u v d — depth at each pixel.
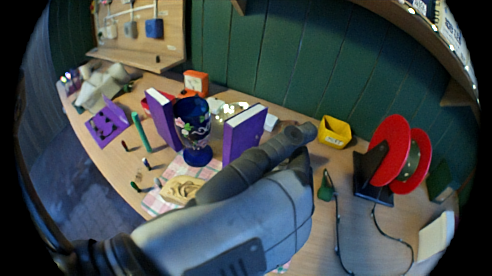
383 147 0.308
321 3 0.327
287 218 0.071
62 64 0.628
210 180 0.083
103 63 0.814
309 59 0.448
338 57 0.404
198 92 0.562
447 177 0.221
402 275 0.117
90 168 1.080
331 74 0.449
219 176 0.083
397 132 0.273
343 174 0.390
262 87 0.582
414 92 0.318
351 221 0.286
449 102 0.201
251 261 0.059
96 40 0.874
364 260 0.205
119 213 0.891
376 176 0.307
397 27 0.249
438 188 0.259
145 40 0.613
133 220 0.891
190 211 0.065
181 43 0.552
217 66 0.605
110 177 0.292
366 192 0.333
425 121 0.331
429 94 0.280
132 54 0.635
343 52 0.386
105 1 0.483
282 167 0.159
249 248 0.059
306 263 0.221
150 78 0.656
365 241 0.242
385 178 0.266
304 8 0.358
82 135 0.356
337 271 0.199
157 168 0.342
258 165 0.093
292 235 0.074
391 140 0.291
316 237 0.263
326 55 0.416
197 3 0.462
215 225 0.059
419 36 0.174
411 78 0.304
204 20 0.499
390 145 0.290
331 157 0.433
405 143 0.231
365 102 0.438
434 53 0.179
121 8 0.533
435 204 0.264
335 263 0.214
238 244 0.058
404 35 0.248
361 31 0.322
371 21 0.288
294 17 0.387
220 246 0.054
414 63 0.273
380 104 0.412
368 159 0.366
